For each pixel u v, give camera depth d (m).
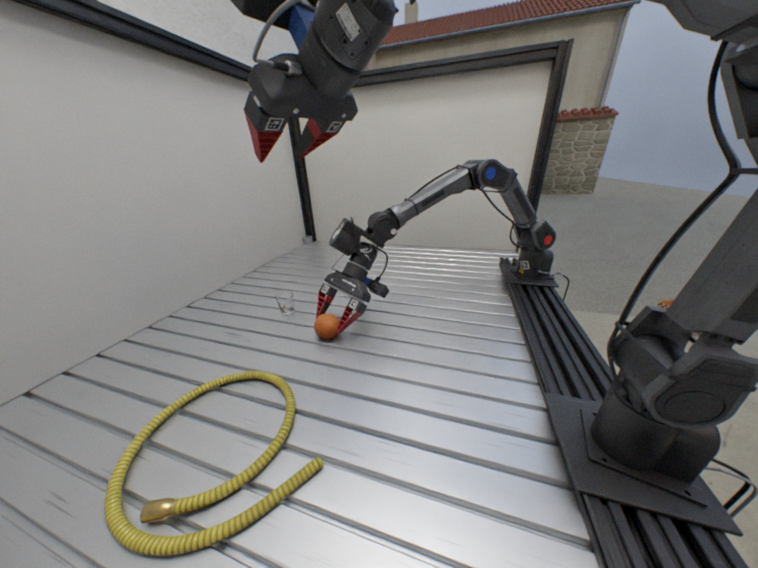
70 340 0.541
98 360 0.564
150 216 0.663
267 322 0.676
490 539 0.273
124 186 0.605
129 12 0.678
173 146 0.700
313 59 0.236
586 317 1.832
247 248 0.984
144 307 0.668
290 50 1.285
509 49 0.824
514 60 0.831
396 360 0.526
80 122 0.526
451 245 1.184
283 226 1.176
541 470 0.331
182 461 0.371
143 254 0.655
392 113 1.034
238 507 0.308
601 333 1.663
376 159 1.126
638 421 0.271
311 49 0.232
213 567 0.262
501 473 0.330
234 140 0.884
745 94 0.193
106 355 0.580
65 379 0.515
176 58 0.687
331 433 0.389
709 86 0.219
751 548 0.740
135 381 0.503
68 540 0.285
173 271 0.730
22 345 0.479
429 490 0.317
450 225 1.148
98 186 0.561
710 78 0.216
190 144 0.743
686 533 0.255
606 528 0.254
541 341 0.516
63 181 0.511
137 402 0.456
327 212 1.305
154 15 0.731
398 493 0.315
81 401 0.463
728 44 0.192
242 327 0.660
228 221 0.891
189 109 0.731
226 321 0.689
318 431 0.393
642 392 0.255
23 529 0.305
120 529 0.281
